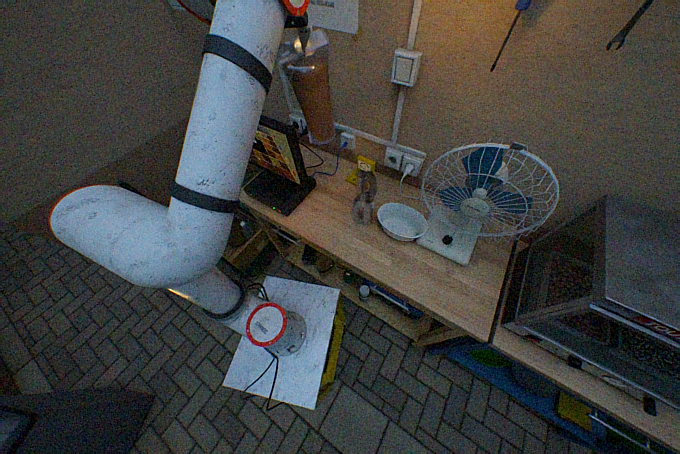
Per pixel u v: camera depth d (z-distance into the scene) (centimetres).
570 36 45.9
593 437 101.2
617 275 44.1
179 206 26.2
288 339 65.1
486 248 82.7
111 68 97.7
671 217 50.8
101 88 97.8
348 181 103.5
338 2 63.8
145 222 27.8
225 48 24.0
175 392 136.5
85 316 163.8
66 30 83.9
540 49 49.5
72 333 157.6
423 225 81.4
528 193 75.1
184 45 115.5
